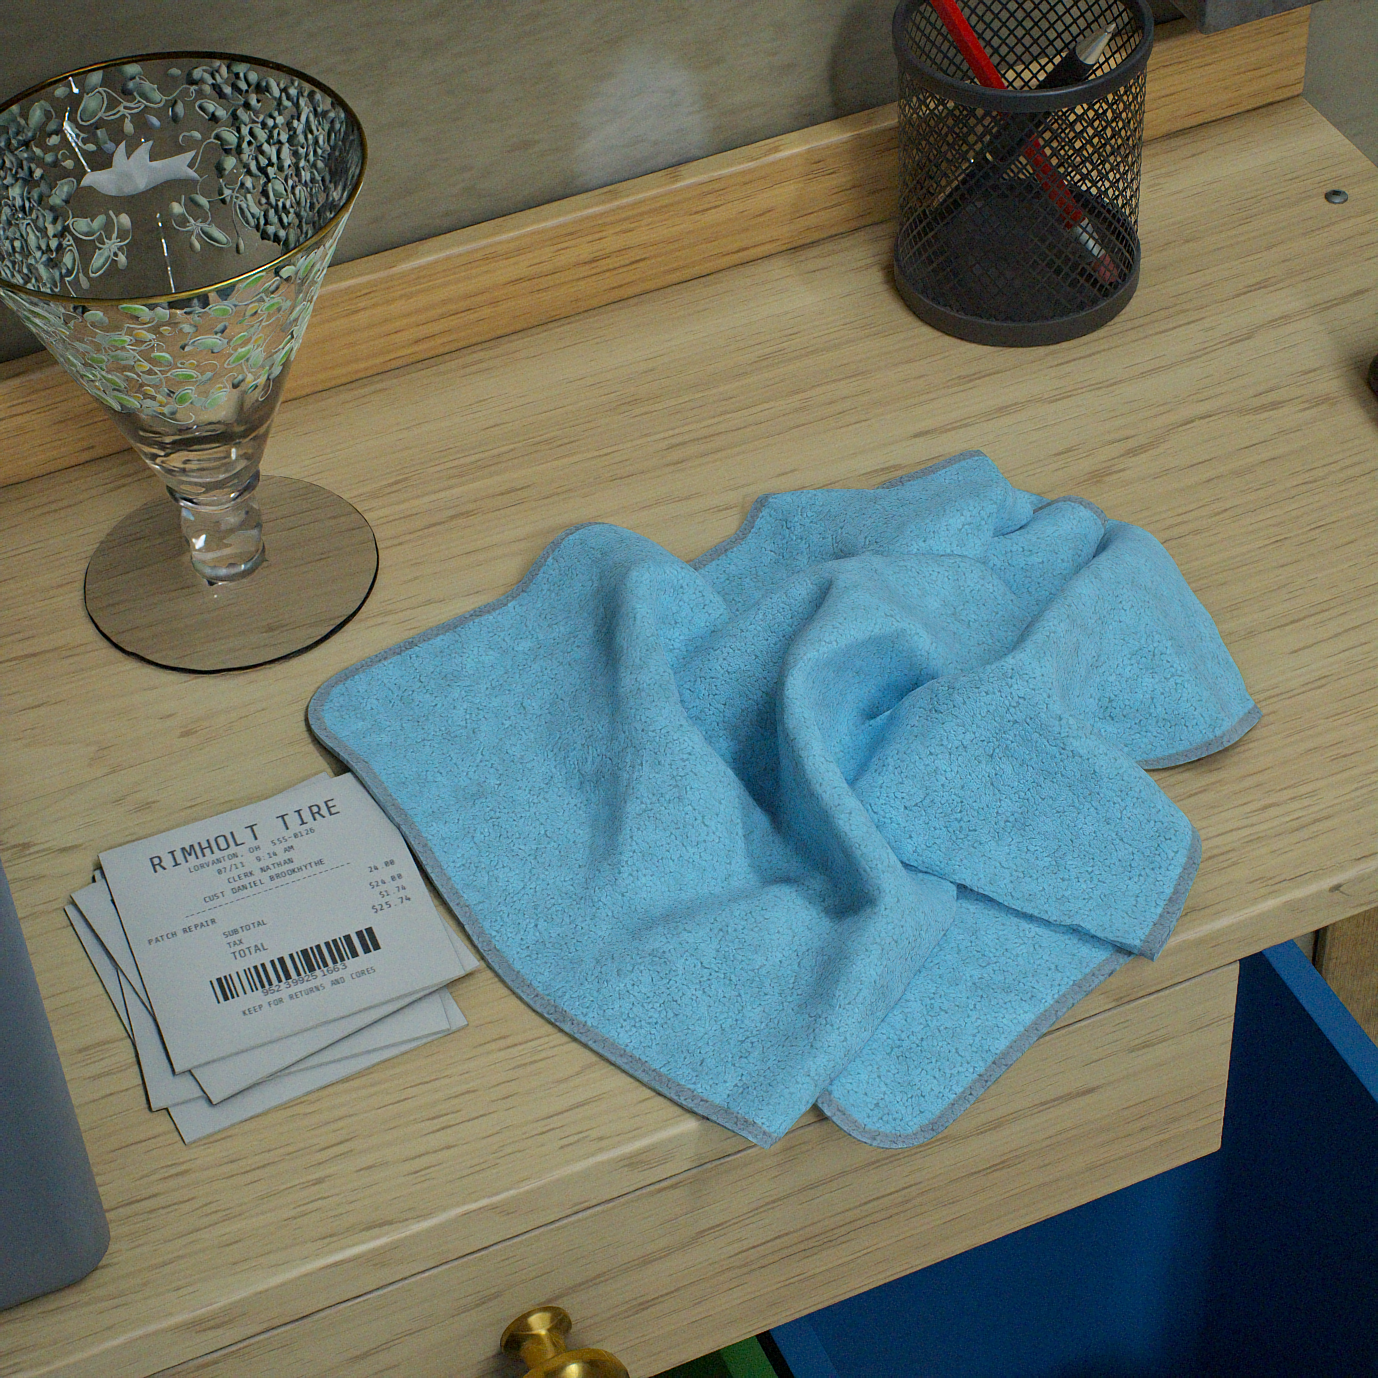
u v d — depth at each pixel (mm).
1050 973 839
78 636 956
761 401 1021
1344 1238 1400
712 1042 824
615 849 868
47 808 904
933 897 846
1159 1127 907
